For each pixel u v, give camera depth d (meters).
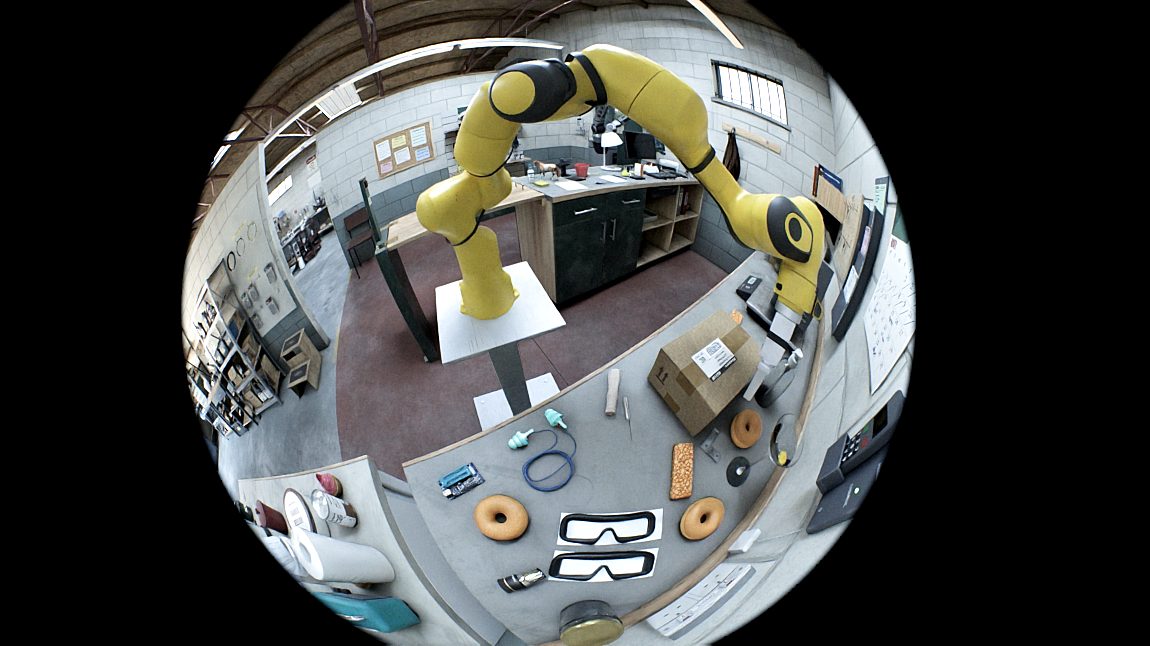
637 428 0.446
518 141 3.179
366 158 2.161
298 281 3.070
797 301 0.221
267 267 0.911
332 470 0.320
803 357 0.474
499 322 0.691
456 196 0.452
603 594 0.179
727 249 2.222
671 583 0.161
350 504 0.265
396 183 2.690
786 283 0.240
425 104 2.144
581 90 0.222
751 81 0.726
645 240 2.616
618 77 0.180
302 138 2.128
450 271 2.537
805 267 0.200
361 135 1.875
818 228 0.163
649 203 2.336
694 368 0.410
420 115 2.224
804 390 0.391
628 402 0.492
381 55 1.355
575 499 0.352
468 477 0.382
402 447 1.194
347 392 1.445
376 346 1.805
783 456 0.192
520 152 3.393
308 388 1.401
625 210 1.728
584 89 0.219
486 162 0.395
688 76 1.324
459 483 0.365
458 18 1.223
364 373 1.594
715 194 0.304
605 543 0.276
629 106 0.214
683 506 0.302
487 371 1.630
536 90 0.202
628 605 0.140
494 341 0.642
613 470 0.388
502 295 0.692
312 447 0.990
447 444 1.245
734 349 0.428
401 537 0.267
